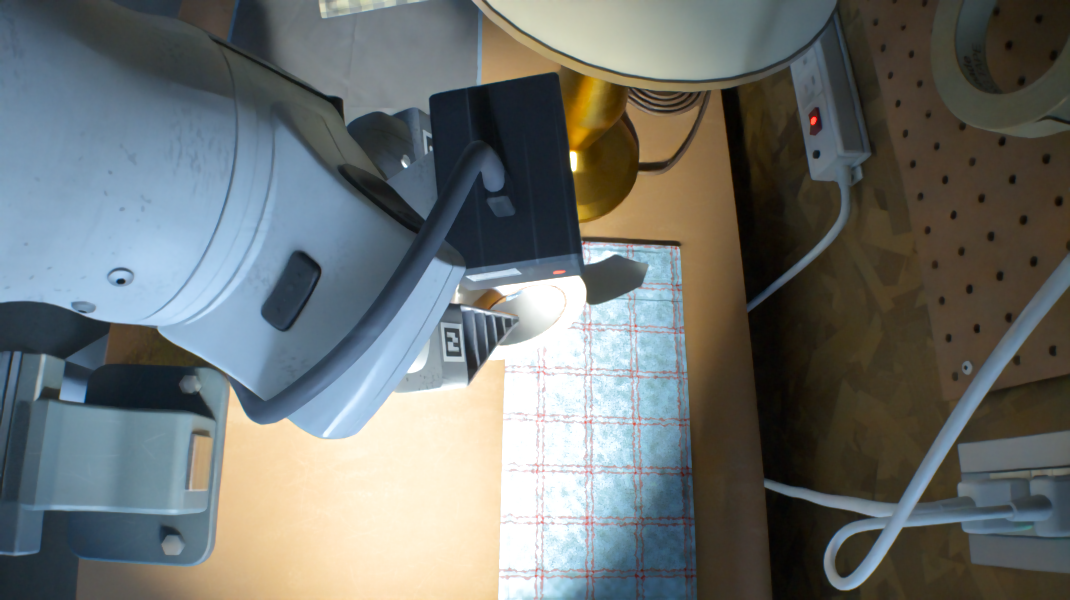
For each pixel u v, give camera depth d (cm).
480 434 53.5
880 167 47.6
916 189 40.2
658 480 53.2
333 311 15.6
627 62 29.8
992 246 33.5
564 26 29.3
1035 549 27.3
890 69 42.6
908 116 40.8
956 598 37.4
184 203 13.8
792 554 59.6
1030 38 29.9
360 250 15.3
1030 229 30.7
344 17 64.5
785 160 63.3
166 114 13.2
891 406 45.9
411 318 15.5
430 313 15.9
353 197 15.3
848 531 30.2
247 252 15.7
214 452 49.9
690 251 60.1
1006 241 32.4
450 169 20.3
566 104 49.4
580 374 55.3
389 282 14.5
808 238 58.8
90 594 47.1
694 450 54.6
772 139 66.2
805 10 29.3
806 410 58.4
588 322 56.7
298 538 50.0
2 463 37.9
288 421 52.5
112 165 12.2
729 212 61.7
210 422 49.4
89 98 11.4
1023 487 27.9
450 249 16.4
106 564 47.9
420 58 63.8
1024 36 30.3
